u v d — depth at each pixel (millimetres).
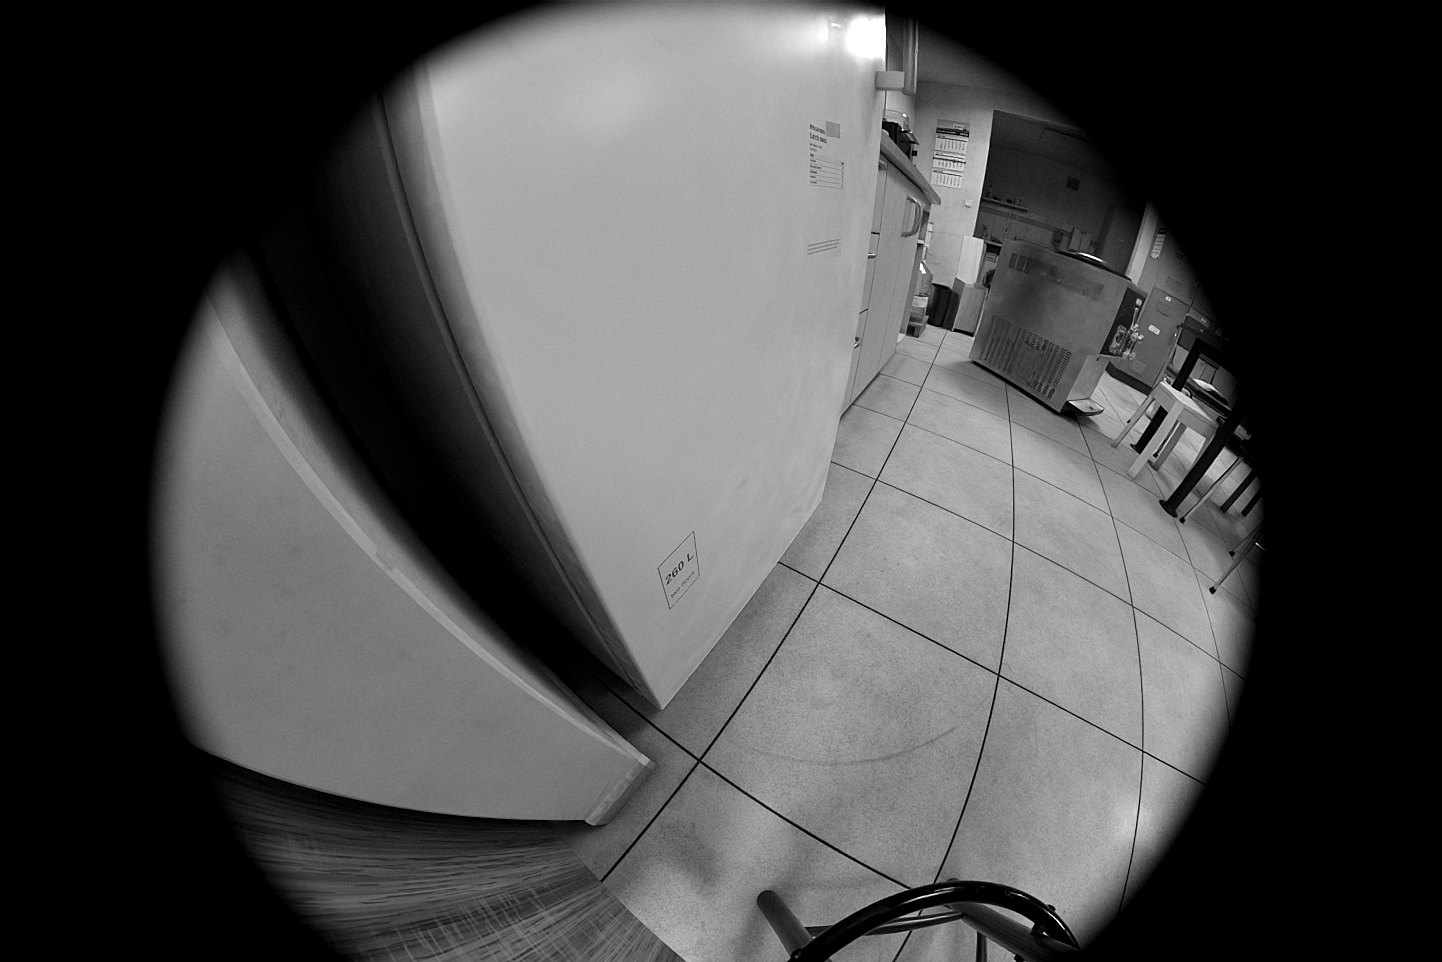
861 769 515
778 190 220
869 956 308
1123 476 1029
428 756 153
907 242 986
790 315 332
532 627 738
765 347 320
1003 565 776
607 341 179
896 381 1529
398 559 132
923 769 498
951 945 290
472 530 685
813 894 389
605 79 89
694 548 381
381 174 89
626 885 411
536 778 259
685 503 326
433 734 152
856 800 482
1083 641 601
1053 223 2709
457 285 113
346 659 102
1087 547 788
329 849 92
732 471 378
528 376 151
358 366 462
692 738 576
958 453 1114
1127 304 839
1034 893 305
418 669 134
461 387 183
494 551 619
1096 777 401
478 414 195
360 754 115
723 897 397
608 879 416
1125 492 955
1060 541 813
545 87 77
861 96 227
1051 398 1365
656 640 403
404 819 165
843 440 1170
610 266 155
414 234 113
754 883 409
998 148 2477
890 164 588
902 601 735
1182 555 713
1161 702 445
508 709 199
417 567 173
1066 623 640
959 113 1607
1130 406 1606
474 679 167
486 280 113
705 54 106
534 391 158
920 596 739
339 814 117
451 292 120
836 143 241
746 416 350
